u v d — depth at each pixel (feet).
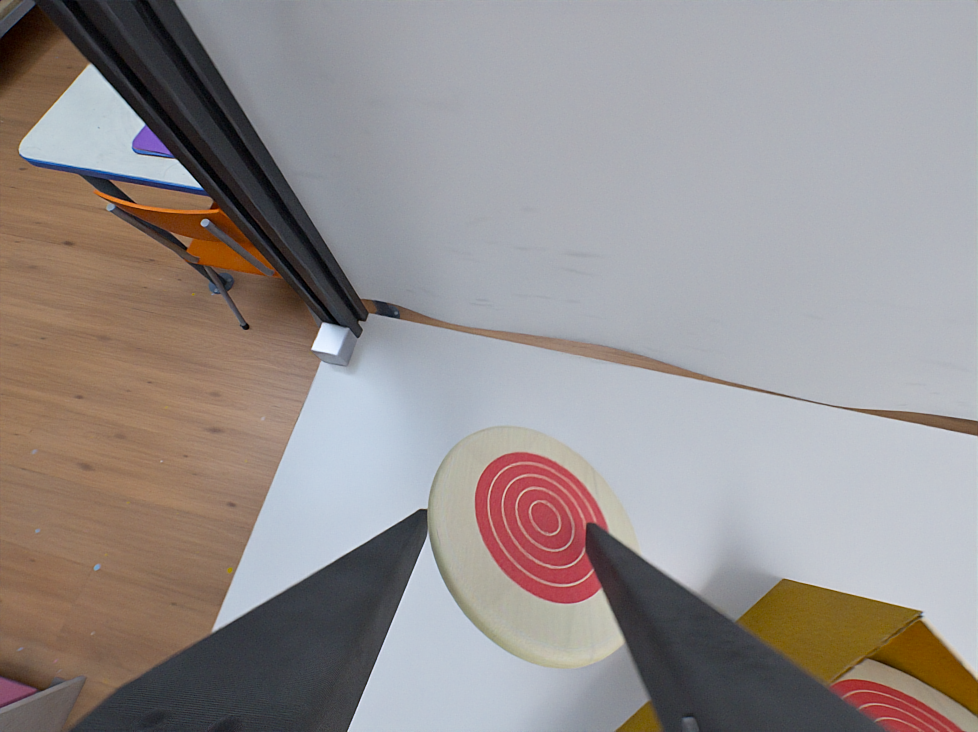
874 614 0.718
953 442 1.090
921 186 0.520
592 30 0.457
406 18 0.472
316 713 0.214
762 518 1.032
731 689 0.244
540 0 0.438
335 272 1.016
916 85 0.430
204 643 0.256
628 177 0.633
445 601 0.981
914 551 0.995
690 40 0.446
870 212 0.574
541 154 0.624
